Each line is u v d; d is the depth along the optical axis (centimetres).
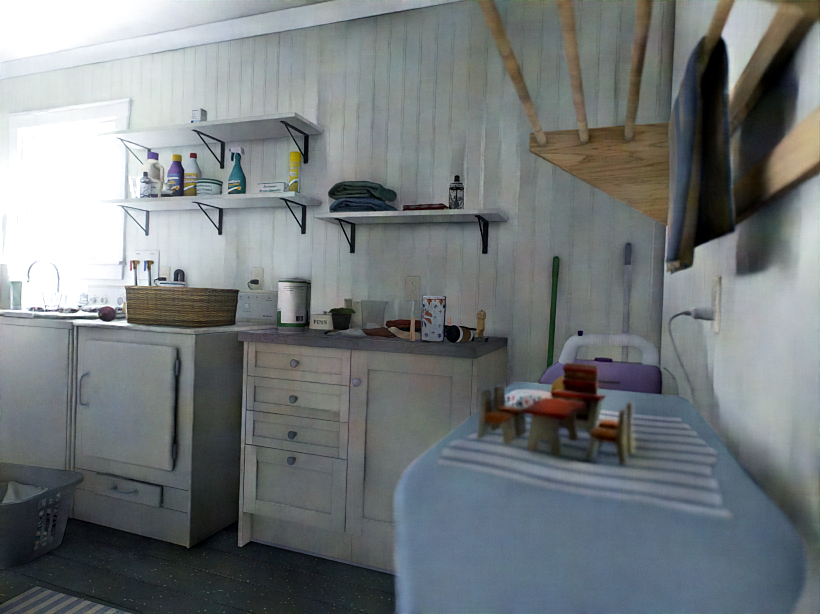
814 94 60.4
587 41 230.2
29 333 249.0
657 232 220.5
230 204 284.6
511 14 241.8
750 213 82.3
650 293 221.4
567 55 76.9
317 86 277.6
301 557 217.6
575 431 73.9
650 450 70.7
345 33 271.7
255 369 221.8
